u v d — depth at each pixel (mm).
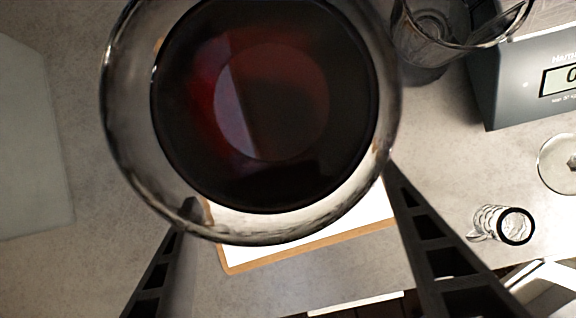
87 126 504
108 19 509
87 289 493
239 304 475
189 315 131
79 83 508
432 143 464
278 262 473
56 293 496
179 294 127
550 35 374
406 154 466
